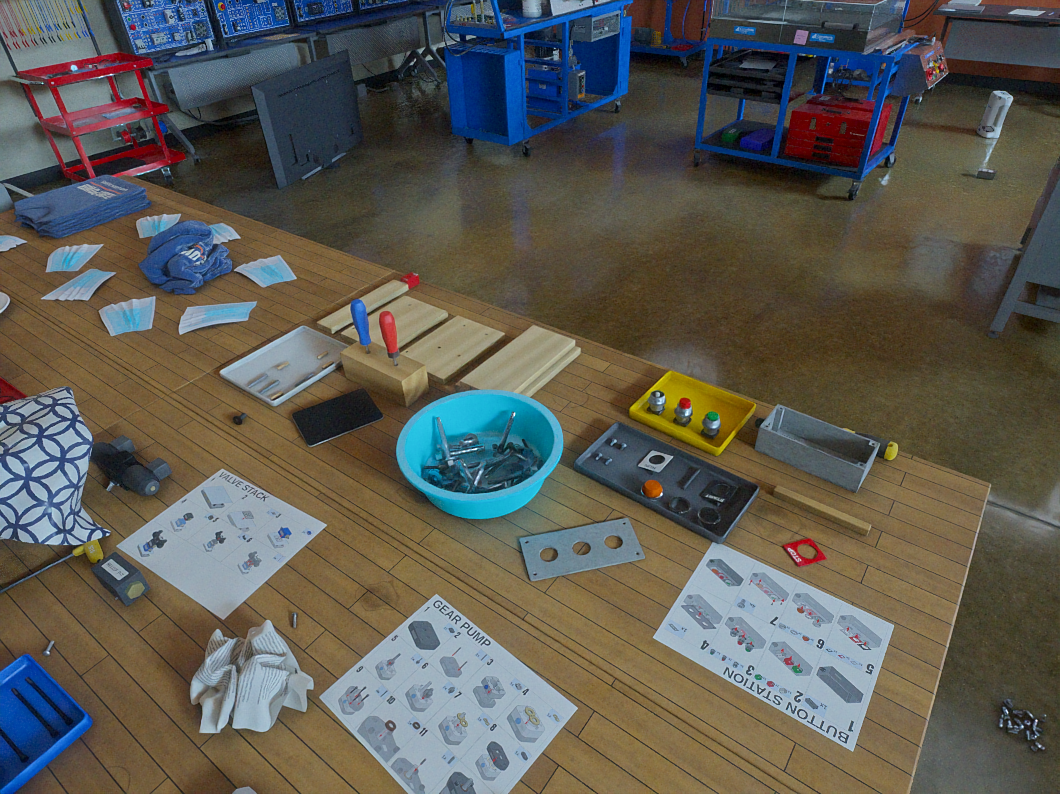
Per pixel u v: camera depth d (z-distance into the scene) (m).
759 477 1.214
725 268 3.762
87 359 1.586
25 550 1.128
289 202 4.740
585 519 1.147
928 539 1.091
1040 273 2.934
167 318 1.727
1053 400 2.762
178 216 2.265
